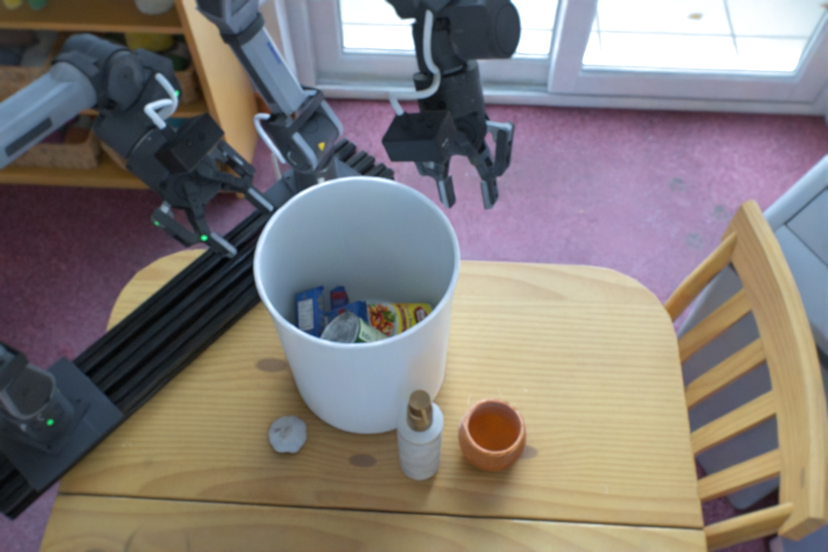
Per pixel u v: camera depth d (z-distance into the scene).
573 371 1.095
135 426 1.057
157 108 0.842
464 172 2.257
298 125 1.065
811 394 0.914
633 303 1.155
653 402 1.069
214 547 0.970
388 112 2.389
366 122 2.367
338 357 0.836
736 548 1.682
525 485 1.008
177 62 1.914
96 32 2.019
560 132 2.337
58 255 2.114
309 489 1.008
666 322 1.137
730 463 1.645
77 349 1.957
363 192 0.945
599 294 1.164
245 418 1.062
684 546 0.965
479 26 0.765
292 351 0.892
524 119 2.367
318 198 0.934
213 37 1.857
